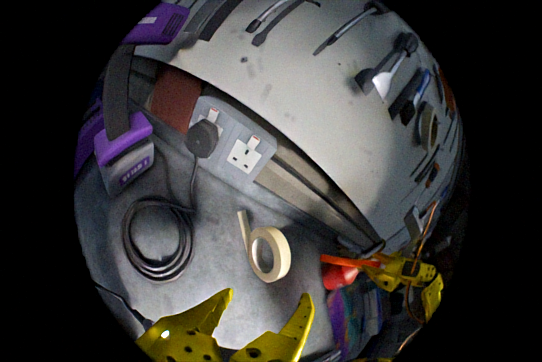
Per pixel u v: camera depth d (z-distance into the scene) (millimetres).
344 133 172
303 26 78
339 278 239
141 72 92
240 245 211
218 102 162
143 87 121
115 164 70
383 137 162
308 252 313
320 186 289
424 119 85
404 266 85
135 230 95
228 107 172
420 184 217
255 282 182
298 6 54
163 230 132
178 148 219
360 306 287
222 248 185
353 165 207
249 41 97
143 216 115
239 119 169
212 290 132
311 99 147
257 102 154
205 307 51
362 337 163
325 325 177
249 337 105
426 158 155
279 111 161
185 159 230
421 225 84
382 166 200
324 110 154
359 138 173
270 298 175
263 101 153
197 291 117
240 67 121
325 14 56
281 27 82
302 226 366
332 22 63
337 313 218
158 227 128
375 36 51
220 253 178
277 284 202
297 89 140
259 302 160
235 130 170
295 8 57
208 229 189
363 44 73
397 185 228
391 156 182
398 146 164
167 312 65
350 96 134
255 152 191
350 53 91
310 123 169
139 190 125
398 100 109
